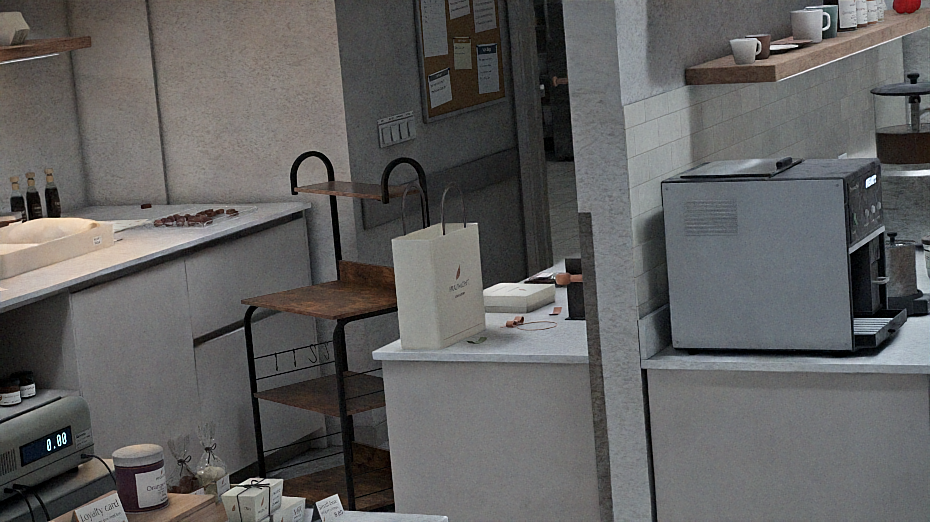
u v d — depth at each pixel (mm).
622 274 4678
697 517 4717
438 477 5026
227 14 7857
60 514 3737
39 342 6601
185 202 8083
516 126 9070
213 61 7918
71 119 8158
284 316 7681
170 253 7105
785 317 4577
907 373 4446
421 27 8259
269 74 7826
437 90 8377
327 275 7875
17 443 3690
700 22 5071
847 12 5681
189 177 8055
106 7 8053
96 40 8099
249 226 7434
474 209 8703
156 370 6943
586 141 4658
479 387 4937
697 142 5033
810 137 5872
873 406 4499
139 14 7996
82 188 8219
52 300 6551
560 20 15864
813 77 5901
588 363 4798
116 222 7658
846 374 4511
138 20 8003
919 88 5697
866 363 4481
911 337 4695
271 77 7825
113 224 7613
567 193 14313
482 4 8758
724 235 4602
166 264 6999
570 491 4885
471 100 8661
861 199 4575
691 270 4649
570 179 15019
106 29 8071
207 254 7223
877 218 4694
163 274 6983
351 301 7016
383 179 6874
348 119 7747
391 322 8040
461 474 4999
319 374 7909
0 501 3725
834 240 4500
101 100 8138
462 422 4972
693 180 4615
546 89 16825
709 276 4634
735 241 4594
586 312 4730
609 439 4764
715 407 4652
